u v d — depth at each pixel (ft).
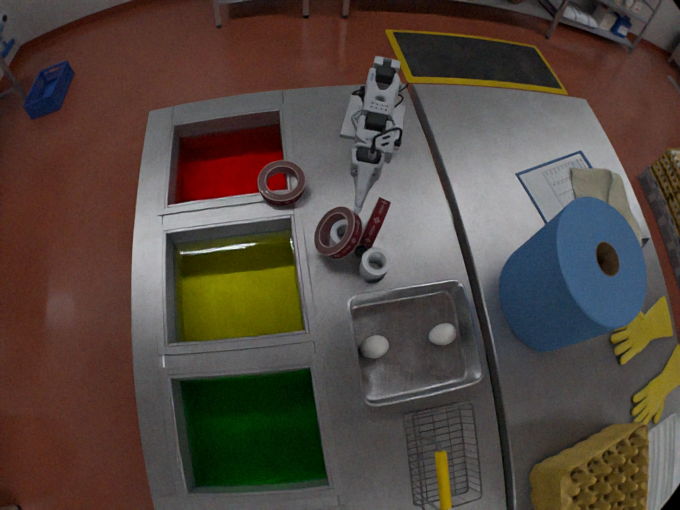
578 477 1.674
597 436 1.996
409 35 7.871
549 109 3.343
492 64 7.722
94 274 5.326
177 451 2.000
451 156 2.967
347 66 7.300
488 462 2.069
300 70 7.181
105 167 6.106
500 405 2.274
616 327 1.662
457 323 2.425
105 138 6.368
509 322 2.417
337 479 2.006
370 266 2.389
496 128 3.141
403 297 2.472
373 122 1.955
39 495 3.686
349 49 7.540
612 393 2.241
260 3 8.237
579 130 3.278
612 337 2.387
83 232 5.590
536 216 2.806
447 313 2.455
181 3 8.298
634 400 2.171
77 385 4.613
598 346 2.397
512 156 3.027
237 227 2.663
